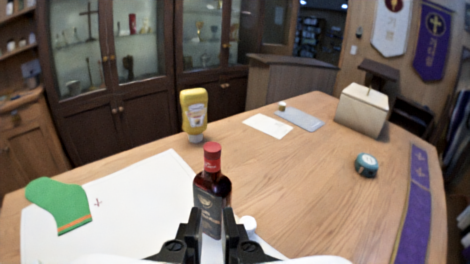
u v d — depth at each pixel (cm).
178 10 128.9
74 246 19.7
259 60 142.7
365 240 24.8
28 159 82.9
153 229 26.9
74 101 105.4
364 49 192.0
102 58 108.2
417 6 109.6
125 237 24.4
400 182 37.3
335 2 469.2
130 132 150.2
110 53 110.8
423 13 105.4
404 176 39.3
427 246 18.3
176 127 180.8
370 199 33.5
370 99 58.2
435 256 15.5
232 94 212.8
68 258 17.3
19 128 71.9
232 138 53.7
